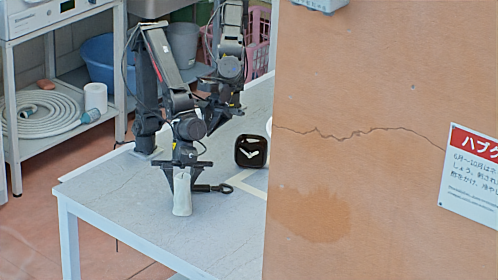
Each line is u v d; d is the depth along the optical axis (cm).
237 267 260.2
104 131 477.0
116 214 278.9
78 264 302.4
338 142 175.3
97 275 379.9
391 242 175.9
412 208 170.2
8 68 394.4
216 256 264.0
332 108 173.4
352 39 165.3
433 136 162.1
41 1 395.2
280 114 181.5
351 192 177.6
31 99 459.6
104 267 384.6
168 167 277.5
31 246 393.8
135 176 296.7
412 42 158.1
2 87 475.9
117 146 465.2
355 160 174.4
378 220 176.0
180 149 272.4
